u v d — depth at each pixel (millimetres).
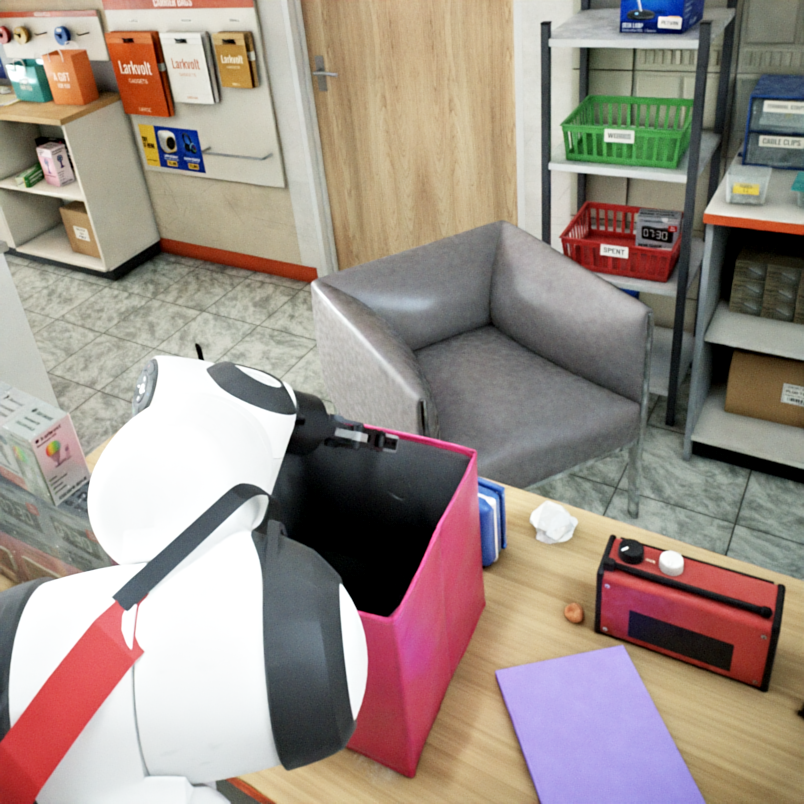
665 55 2552
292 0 3288
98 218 4065
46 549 1176
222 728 388
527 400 2198
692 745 947
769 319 2404
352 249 3803
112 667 393
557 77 2787
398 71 3214
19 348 2663
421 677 924
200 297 3979
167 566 429
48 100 4098
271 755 399
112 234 4159
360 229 3716
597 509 2465
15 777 386
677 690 1006
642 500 2471
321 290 2396
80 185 3949
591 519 1259
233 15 3414
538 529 1244
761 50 2398
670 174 2335
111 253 4176
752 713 969
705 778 914
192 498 463
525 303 2365
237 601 412
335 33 3293
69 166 4205
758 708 973
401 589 1183
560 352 2290
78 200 4036
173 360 857
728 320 2428
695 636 997
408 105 3262
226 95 3650
